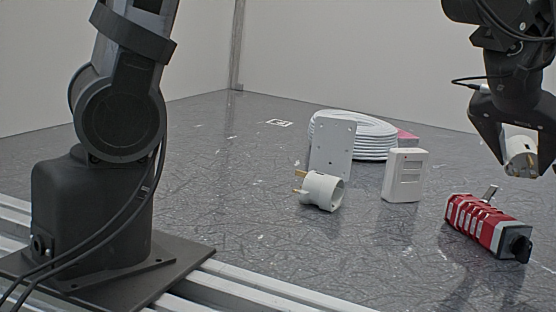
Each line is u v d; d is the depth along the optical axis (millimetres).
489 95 625
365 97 1416
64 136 909
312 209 726
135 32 361
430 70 1340
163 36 380
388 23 1353
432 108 1358
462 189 891
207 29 1370
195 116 1161
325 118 827
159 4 379
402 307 513
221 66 1478
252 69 1518
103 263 413
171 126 1056
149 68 373
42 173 386
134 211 413
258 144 1006
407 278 570
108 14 370
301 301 432
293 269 559
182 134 1010
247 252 584
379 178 894
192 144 954
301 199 730
